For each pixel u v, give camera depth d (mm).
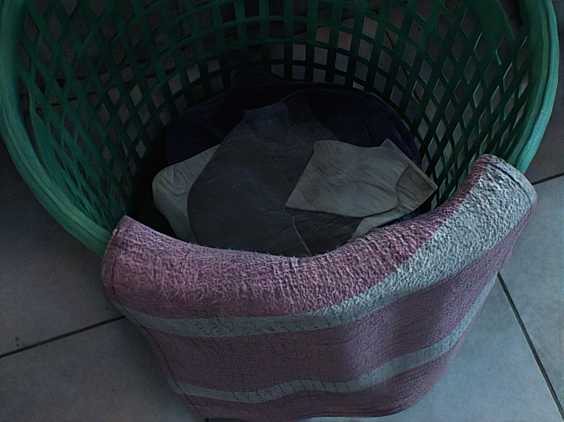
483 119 1027
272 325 588
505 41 1065
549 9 658
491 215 588
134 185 954
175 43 897
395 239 583
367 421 901
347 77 963
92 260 967
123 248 579
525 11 681
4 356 930
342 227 881
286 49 952
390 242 582
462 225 585
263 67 975
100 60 820
